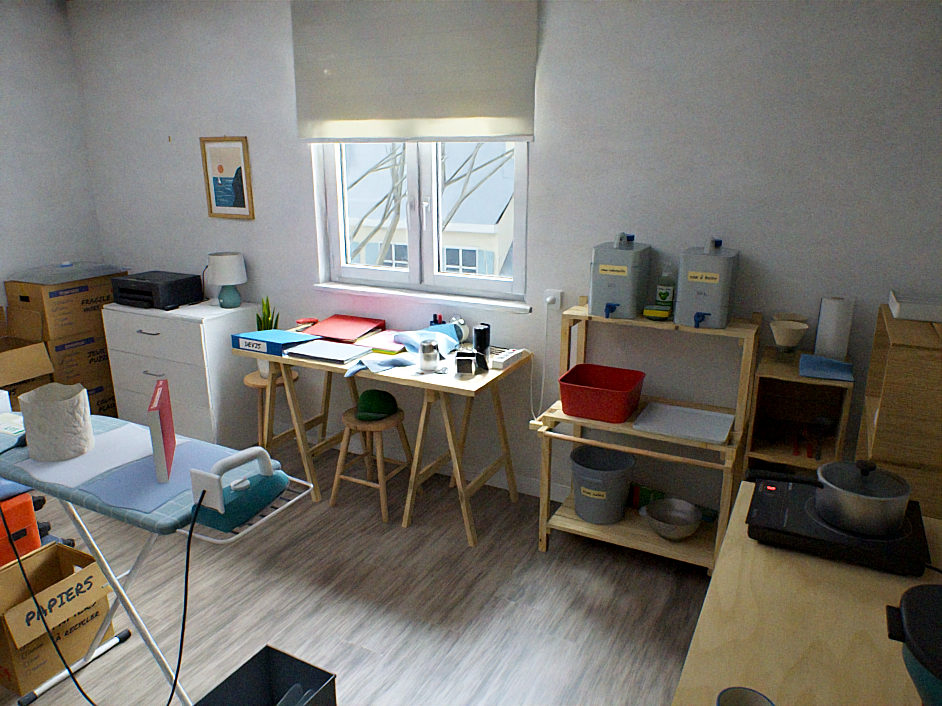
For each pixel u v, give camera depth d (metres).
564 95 2.847
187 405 3.763
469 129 3.027
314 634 2.426
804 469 2.667
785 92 2.479
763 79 2.500
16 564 2.311
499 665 2.279
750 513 1.536
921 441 1.648
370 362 2.951
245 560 2.866
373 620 2.499
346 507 3.296
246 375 3.793
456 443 2.898
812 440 2.541
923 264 2.417
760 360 2.518
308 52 3.312
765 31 2.459
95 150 4.260
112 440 1.947
